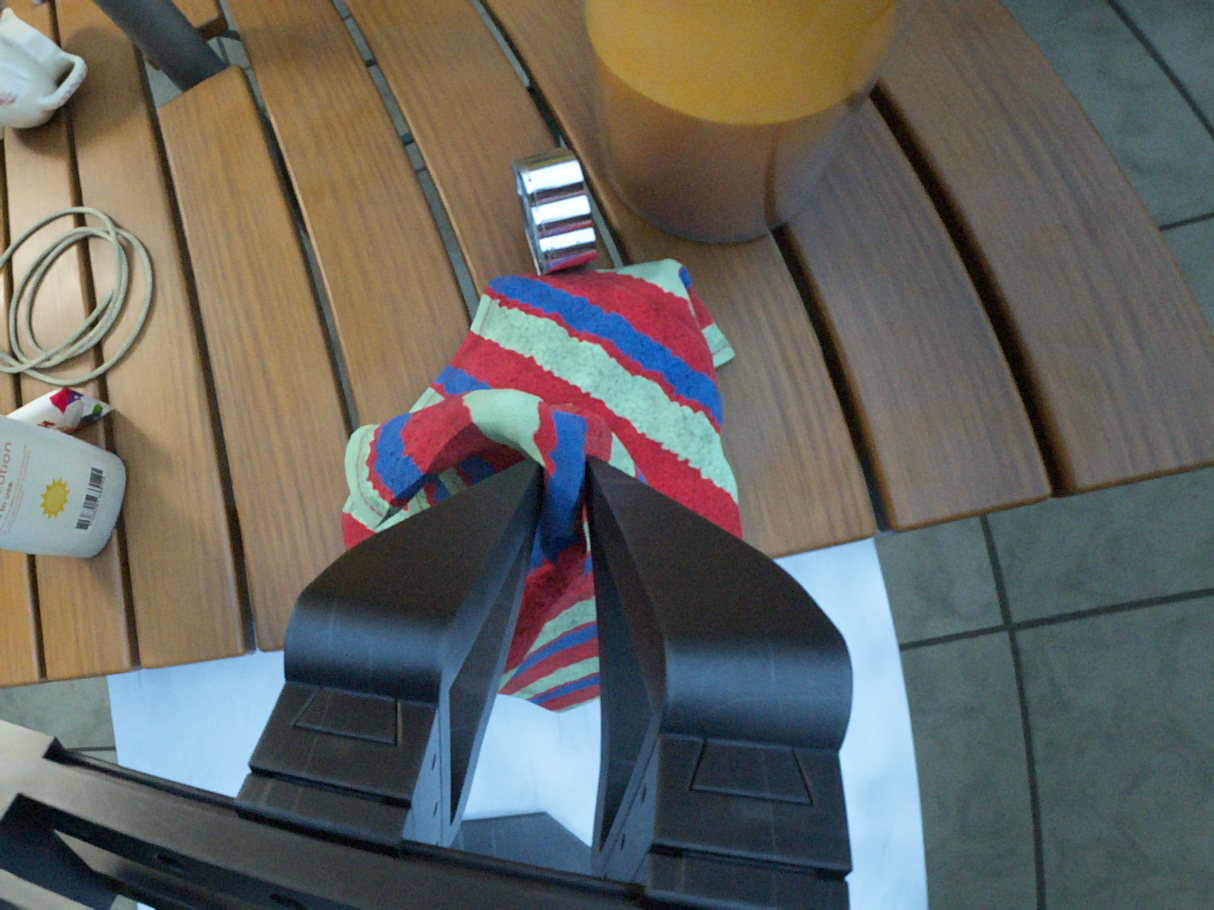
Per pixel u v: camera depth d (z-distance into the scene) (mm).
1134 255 86
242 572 342
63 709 1367
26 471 315
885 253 144
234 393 340
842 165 151
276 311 326
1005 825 385
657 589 58
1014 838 376
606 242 754
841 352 160
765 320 179
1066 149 96
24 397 441
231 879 67
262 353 330
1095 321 97
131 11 314
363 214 295
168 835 71
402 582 75
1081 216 96
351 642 71
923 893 158
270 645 319
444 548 81
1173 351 81
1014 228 111
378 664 69
